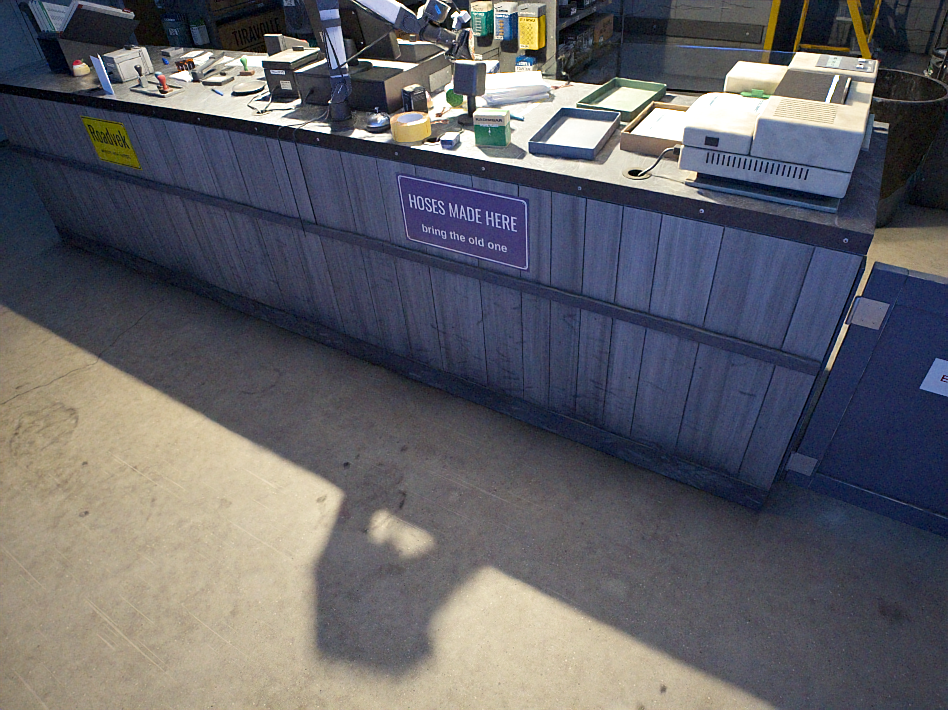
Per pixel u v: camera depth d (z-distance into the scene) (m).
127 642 1.666
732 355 1.581
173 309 2.958
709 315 1.546
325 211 2.117
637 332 1.705
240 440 2.249
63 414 2.422
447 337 2.176
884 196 2.952
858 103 1.330
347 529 1.920
